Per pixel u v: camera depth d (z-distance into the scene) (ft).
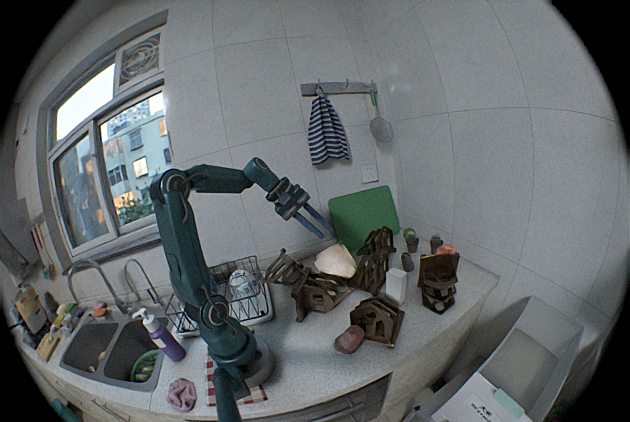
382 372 1.059
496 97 0.994
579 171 0.403
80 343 1.037
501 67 0.770
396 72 2.050
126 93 1.663
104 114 1.681
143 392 0.772
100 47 0.852
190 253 0.881
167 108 1.771
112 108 1.708
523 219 1.097
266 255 2.675
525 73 0.572
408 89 2.012
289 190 1.429
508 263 1.312
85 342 1.170
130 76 1.750
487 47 0.769
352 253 2.695
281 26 1.838
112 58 1.309
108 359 0.962
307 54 2.079
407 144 2.452
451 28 0.969
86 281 1.759
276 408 0.878
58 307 1.347
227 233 2.439
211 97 1.923
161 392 0.847
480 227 1.649
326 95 2.326
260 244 2.610
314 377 1.107
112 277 1.975
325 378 1.086
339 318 1.644
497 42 0.635
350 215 2.755
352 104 2.456
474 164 1.542
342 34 2.087
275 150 2.350
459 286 1.558
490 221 1.503
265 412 0.868
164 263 2.251
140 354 1.582
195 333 1.554
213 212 2.317
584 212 0.403
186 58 1.625
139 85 1.717
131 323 1.684
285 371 1.184
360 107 2.499
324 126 2.333
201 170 0.974
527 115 0.766
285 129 2.312
